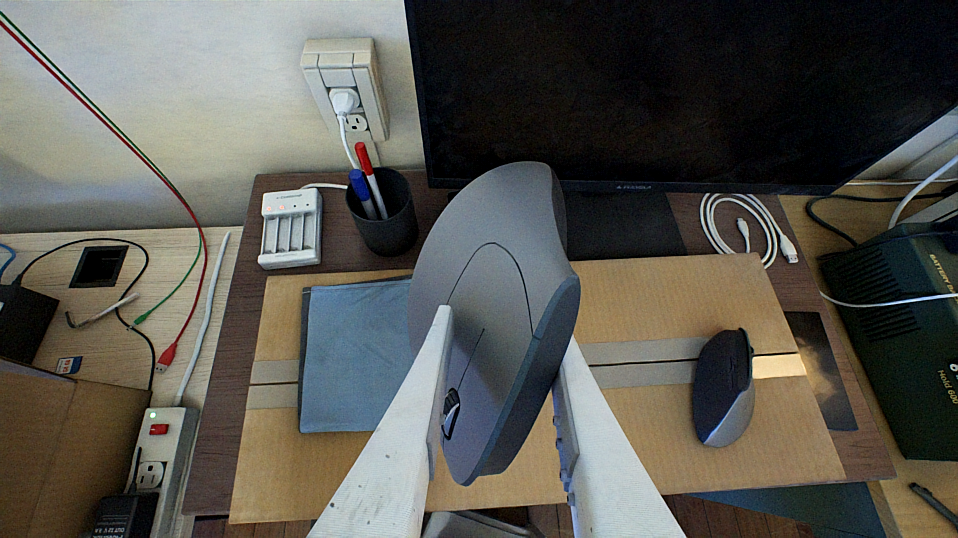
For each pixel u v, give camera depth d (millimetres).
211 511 425
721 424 366
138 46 435
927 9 272
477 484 374
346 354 416
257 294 531
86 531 423
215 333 568
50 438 389
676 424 398
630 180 461
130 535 407
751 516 1104
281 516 362
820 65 316
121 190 673
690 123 377
